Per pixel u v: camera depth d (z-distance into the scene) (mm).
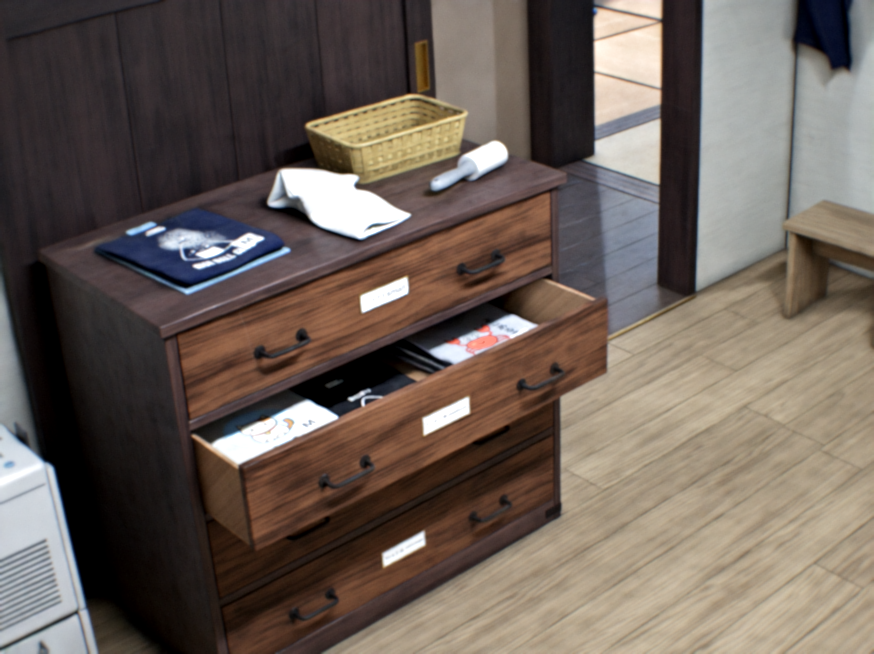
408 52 2993
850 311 3942
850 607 2743
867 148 3980
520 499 2974
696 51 3723
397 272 2502
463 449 2791
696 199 3946
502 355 2530
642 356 3758
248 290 2280
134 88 2575
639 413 3486
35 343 2603
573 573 2908
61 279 2473
